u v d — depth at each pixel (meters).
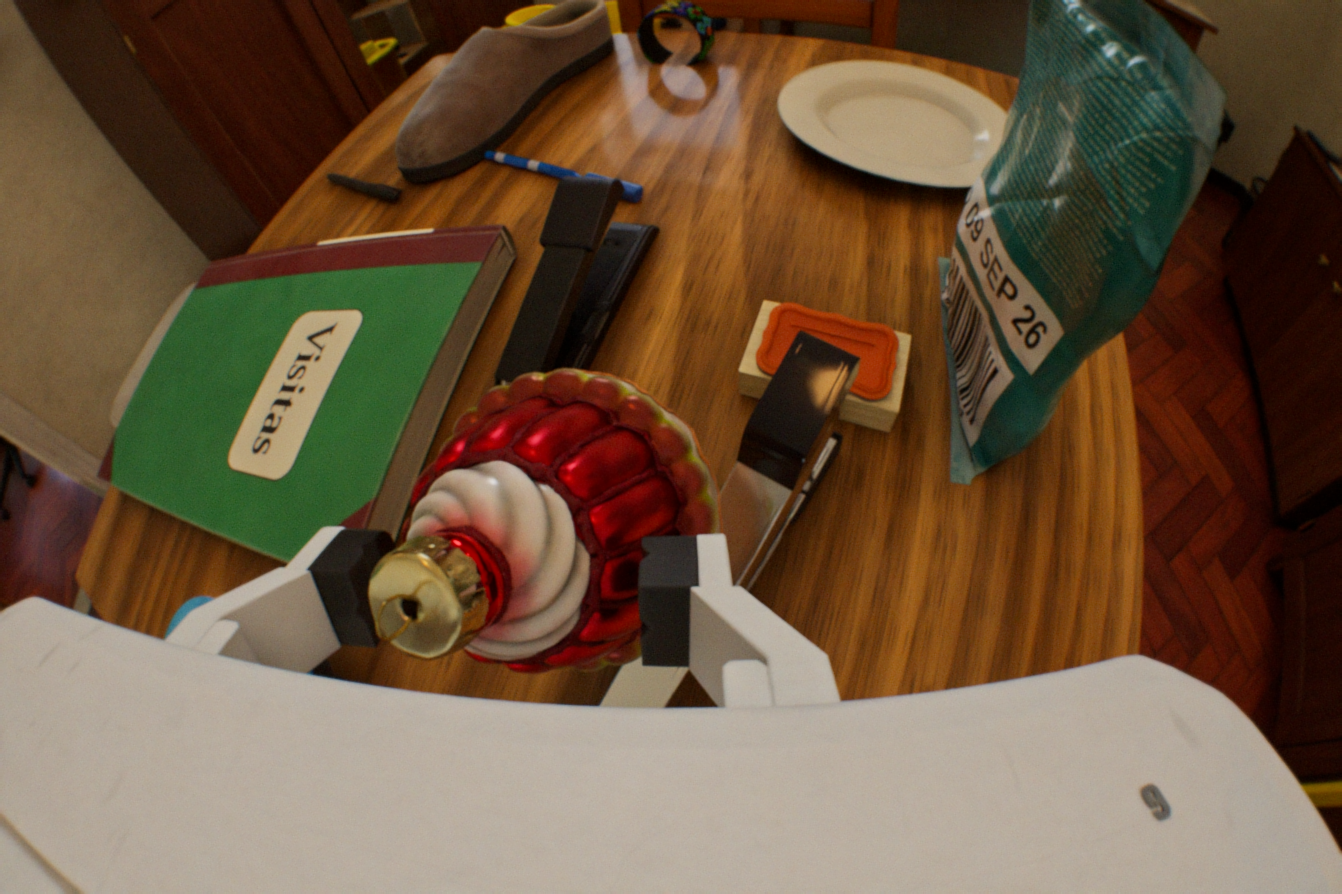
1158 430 0.956
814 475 0.220
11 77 0.405
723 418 0.260
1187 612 0.784
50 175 0.702
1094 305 0.129
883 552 0.223
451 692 0.220
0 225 0.594
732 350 0.276
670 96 0.399
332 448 0.252
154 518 0.290
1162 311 1.085
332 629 0.089
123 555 0.282
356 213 0.394
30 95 0.504
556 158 0.376
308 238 0.393
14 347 0.761
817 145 0.319
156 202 1.111
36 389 0.870
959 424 0.243
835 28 1.575
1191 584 0.805
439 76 0.370
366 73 1.198
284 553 0.230
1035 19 0.134
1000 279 0.178
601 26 0.422
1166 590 0.814
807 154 0.342
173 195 1.050
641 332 0.289
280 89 0.975
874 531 0.228
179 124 0.764
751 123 0.366
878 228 0.303
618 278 0.294
